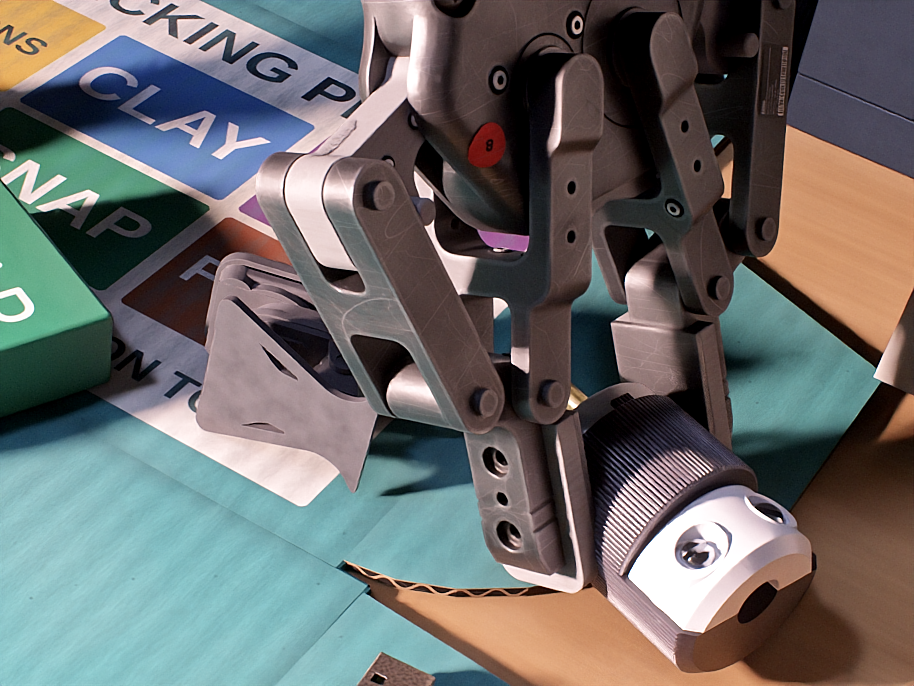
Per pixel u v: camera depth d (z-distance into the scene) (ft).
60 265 1.452
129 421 1.437
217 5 1.862
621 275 1.389
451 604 1.360
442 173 1.224
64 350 1.412
